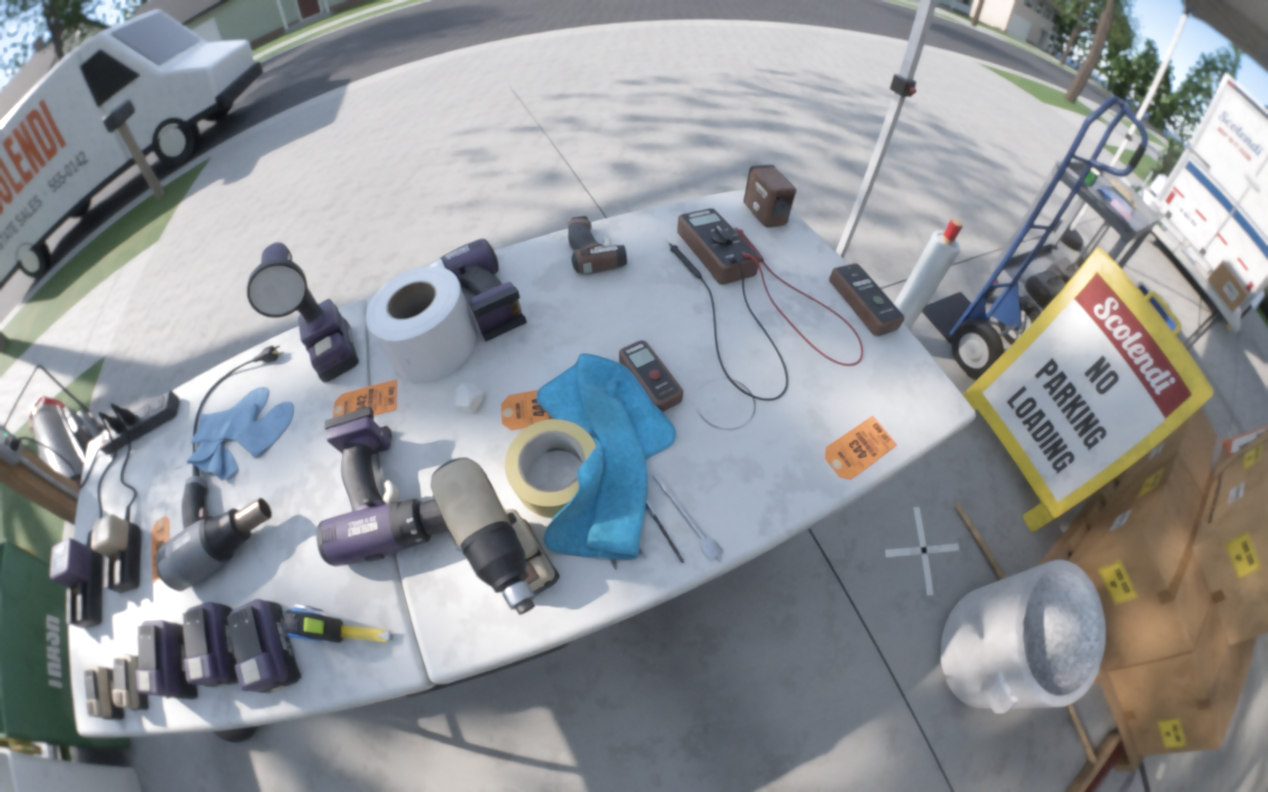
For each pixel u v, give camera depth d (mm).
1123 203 1216
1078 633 785
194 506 473
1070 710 831
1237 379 1775
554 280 777
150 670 294
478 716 965
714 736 961
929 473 1379
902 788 829
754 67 3640
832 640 1096
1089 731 790
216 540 433
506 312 695
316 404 627
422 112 2984
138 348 1637
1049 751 793
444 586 493
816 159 2534
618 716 990
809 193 2283
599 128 2655
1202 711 406
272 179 2568
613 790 875
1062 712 860
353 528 465
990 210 2435
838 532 1274
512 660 459
